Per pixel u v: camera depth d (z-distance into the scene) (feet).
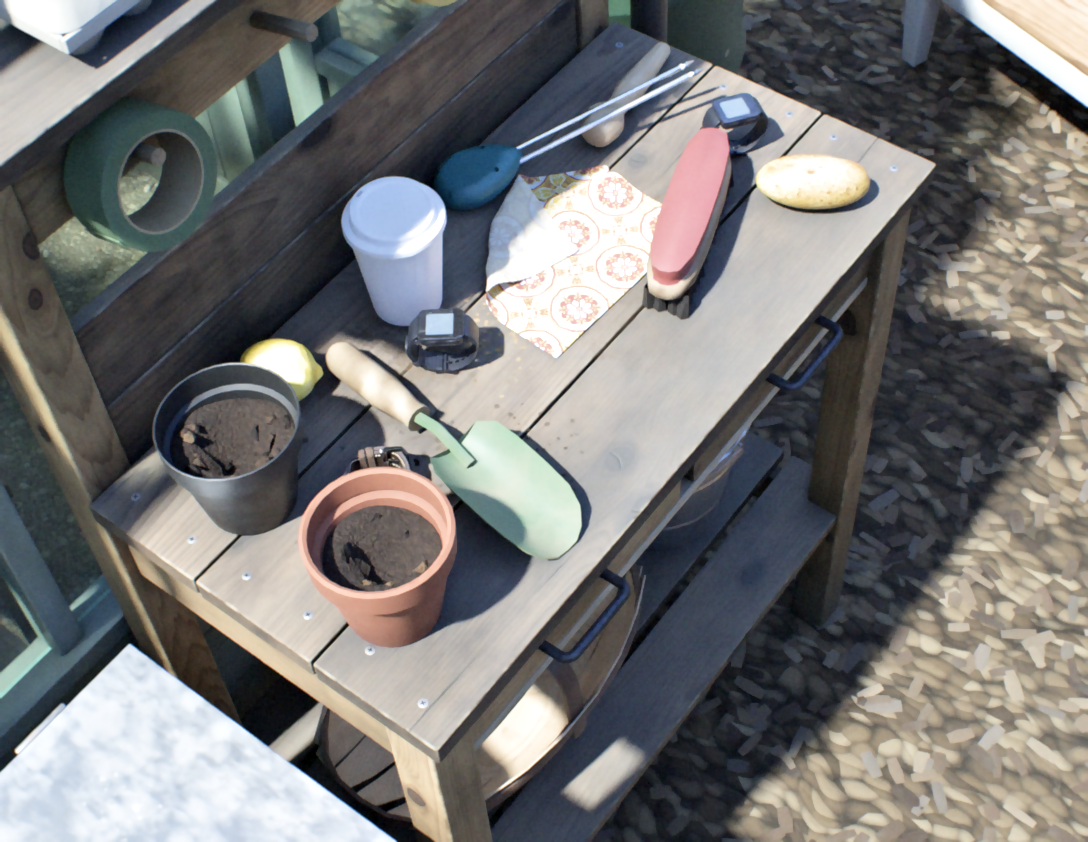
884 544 7.662
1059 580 7.495
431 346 4.901
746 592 6.484
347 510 4.195
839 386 6.077
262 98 4.778
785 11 10.046
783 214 5.139
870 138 5.329
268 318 4.928
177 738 4.798
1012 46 8.814
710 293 4.952
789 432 8.085
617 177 5.224
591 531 4.450
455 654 4.238
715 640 6.360
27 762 4.771
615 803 5.972
